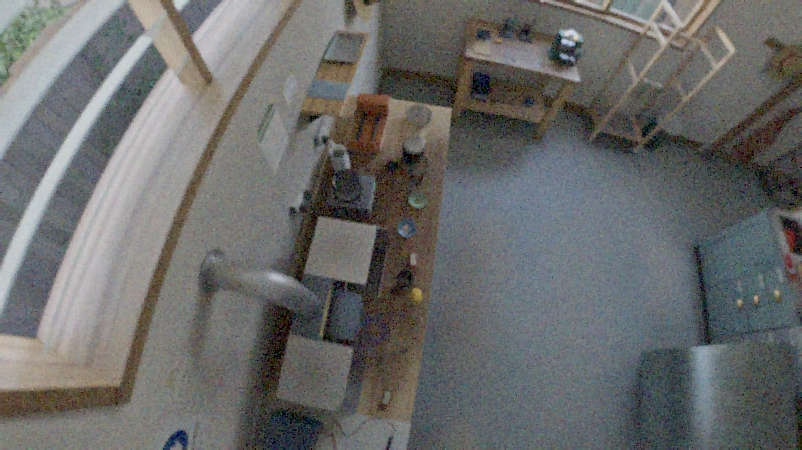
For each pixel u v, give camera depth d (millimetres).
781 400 984
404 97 2967
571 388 1954
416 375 1209
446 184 2592
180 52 592
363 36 1320
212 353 763
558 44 2032
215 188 708
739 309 1732
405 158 1568
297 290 780
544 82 2690
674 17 1597
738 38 1689
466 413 1902
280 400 1148
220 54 741
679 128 2520
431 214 1496
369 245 1146
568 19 2120
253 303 1009
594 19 2033
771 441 915
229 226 801
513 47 2184
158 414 533
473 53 2126
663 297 2217
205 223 687
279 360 1214
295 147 1187
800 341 1191
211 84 694
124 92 1703
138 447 462
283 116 1022
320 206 1499
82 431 338
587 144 2827
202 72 659
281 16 808
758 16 1470
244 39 766
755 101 2100
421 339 1269
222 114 654
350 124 1699
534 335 2117
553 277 2292
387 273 1379
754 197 2683
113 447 398
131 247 521
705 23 1707
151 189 574
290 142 1128
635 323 2135
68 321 452
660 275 2297
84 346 437
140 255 516
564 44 2046
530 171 2670
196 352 686
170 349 583
